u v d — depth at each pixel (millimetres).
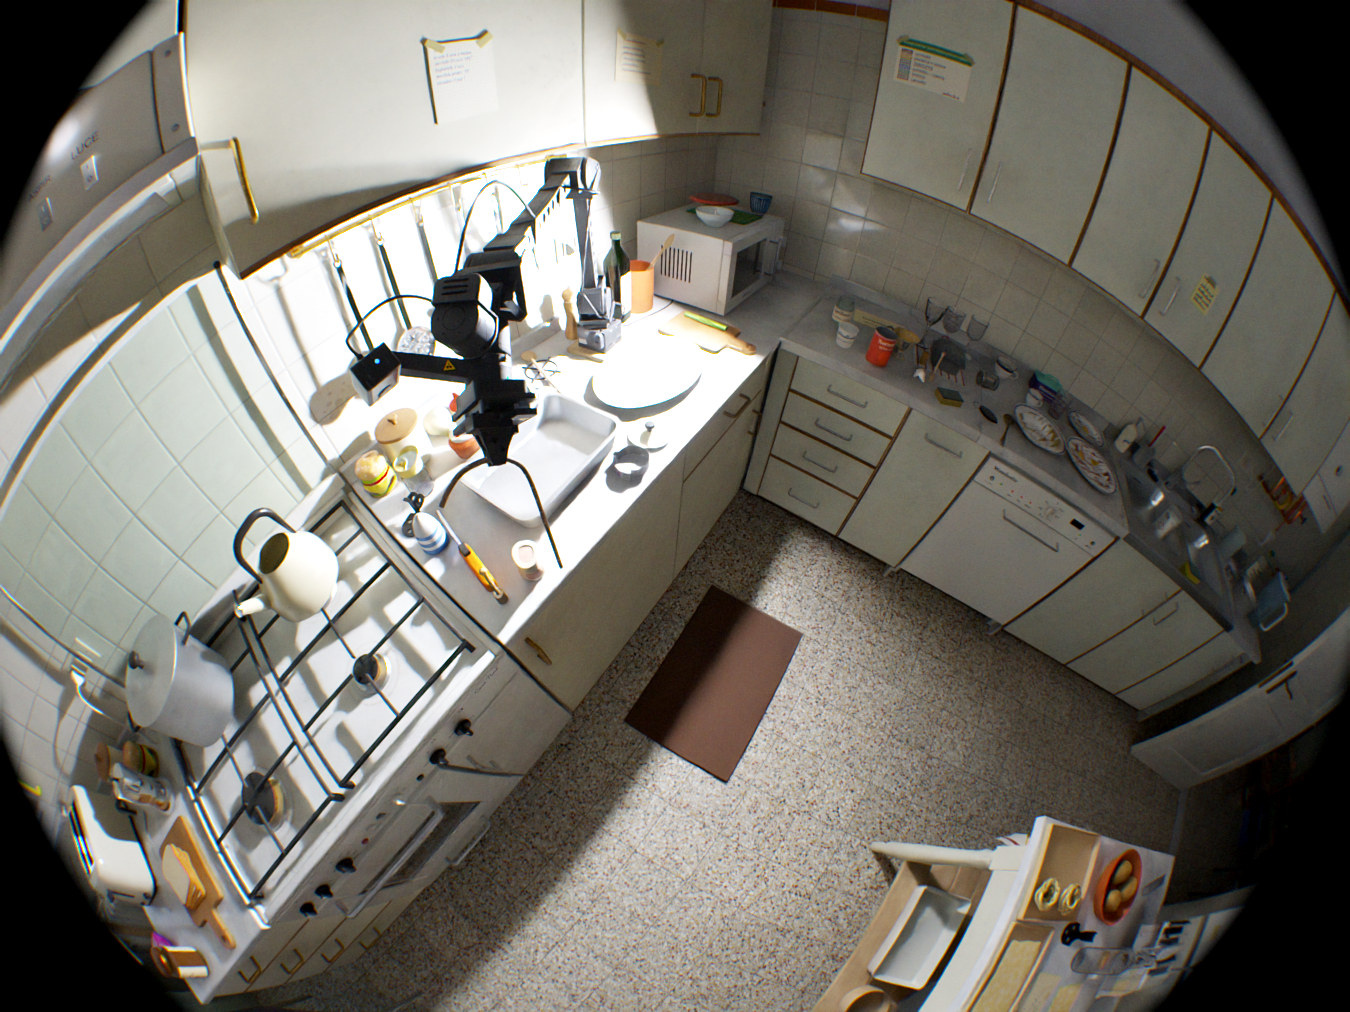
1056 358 1134
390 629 610
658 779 1193
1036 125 535
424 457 860
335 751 491
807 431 1445
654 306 1348
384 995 486
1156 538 778
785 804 1135
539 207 517
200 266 335
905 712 1318
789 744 1270
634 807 1129
